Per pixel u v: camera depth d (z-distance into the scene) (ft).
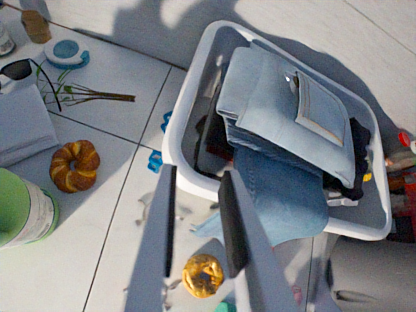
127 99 1.468
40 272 1.066
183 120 0.934
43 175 1.257
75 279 1.119
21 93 1.098
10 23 1.520
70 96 1.501
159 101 1.748
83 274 1.145
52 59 1.448
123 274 1.228
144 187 1.475
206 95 1.886
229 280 1.432
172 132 0.897
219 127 1.212
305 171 1.135
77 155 1.304
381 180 1.344
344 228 1.066
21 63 1.307
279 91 1.032
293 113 1.004
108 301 1.137
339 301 1.545
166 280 1.301
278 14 1.269
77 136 1.426
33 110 1.166
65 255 1.147
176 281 1.319
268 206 0.906
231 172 0.230
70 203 1.265
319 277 1.628
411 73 1.340
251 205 0.193
